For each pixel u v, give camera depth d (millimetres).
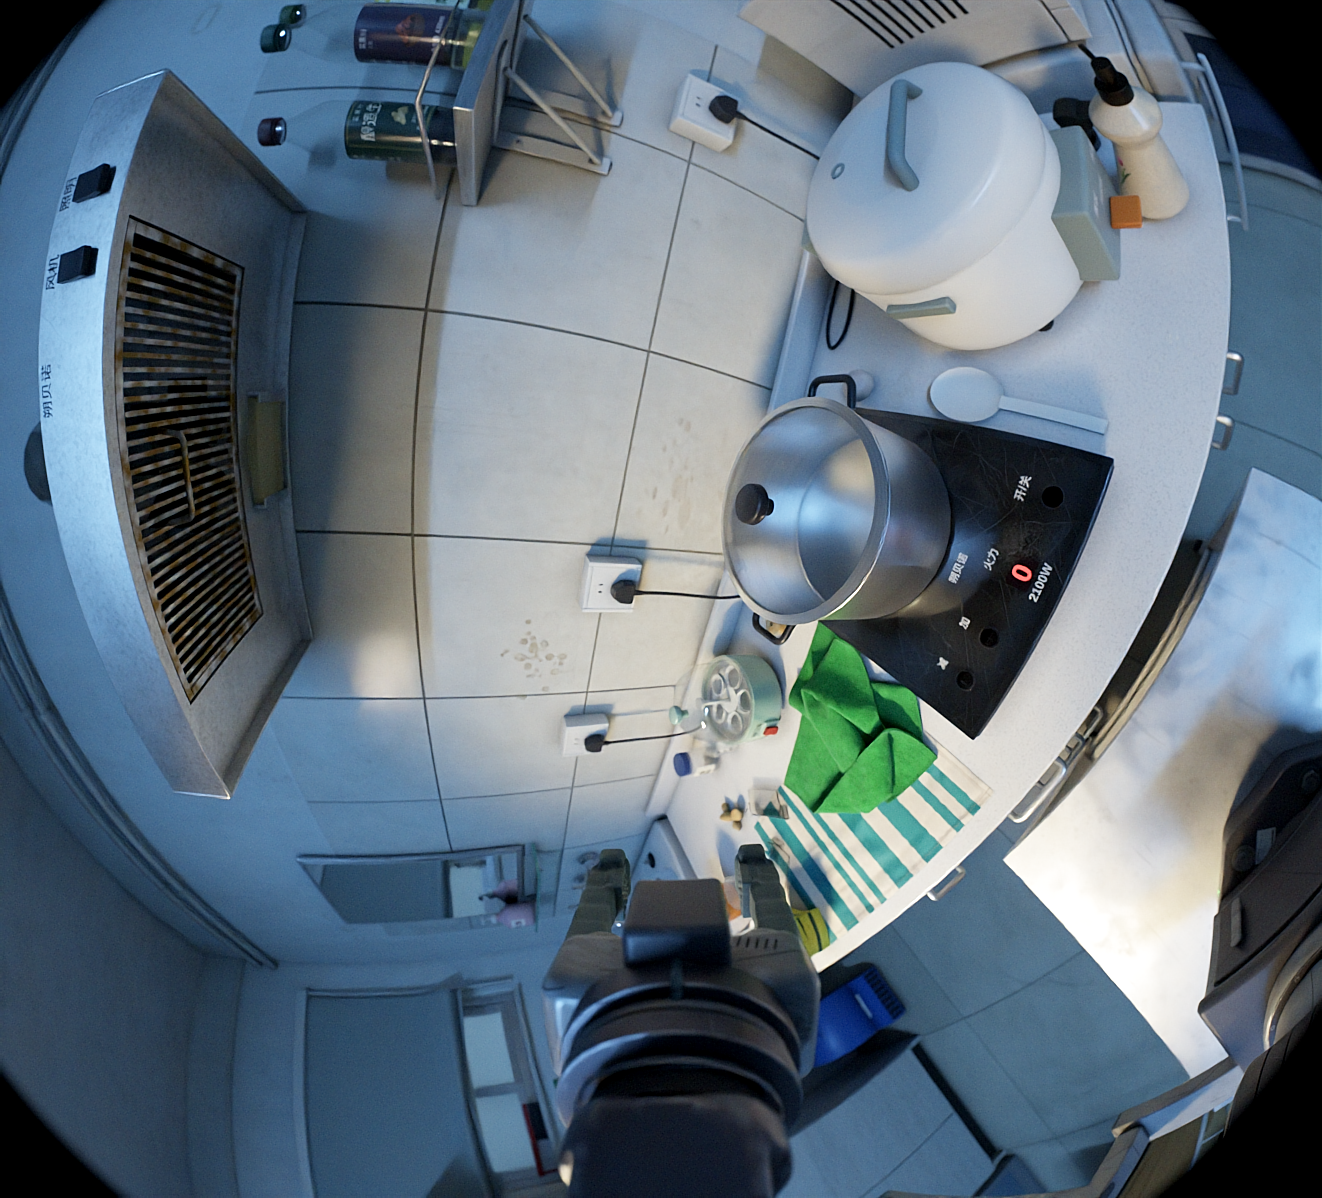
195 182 117
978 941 738
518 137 308
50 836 311
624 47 270
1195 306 110
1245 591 139
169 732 211
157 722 203
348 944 931
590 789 885
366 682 571
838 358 520
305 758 586
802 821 568
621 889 176
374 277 344
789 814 596
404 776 683
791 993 80
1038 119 99
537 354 458
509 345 441
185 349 277
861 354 480
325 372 373
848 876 467
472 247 368
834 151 244
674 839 973
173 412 214
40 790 320
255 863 650
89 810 381
